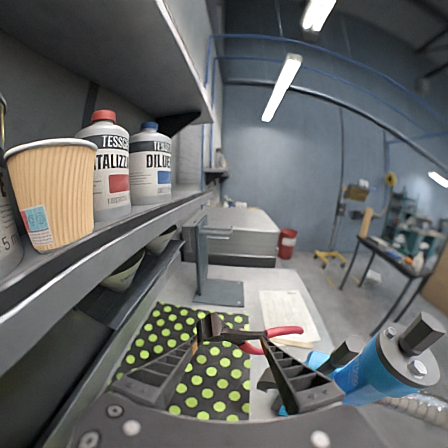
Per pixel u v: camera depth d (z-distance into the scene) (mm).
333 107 1727
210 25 578
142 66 140
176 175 673
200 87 256
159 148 238
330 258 2482
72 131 143
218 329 113
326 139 2016
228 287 540
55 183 57
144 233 145
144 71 157
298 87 1662
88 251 74
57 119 102
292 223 2647
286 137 2148
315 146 2109
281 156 2279
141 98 259
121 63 114
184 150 692
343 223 2484
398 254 817
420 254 470
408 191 1805
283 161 2303
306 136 2076
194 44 468
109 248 95
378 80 1031
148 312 401
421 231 1585
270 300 474
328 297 1509
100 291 213
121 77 152
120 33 55
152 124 235
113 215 158
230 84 1905
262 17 991
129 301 207
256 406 154
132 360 236
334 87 1522
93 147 83
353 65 1095
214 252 752
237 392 191
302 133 2070
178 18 217
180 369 76
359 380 52
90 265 75
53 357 88
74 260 62
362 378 50
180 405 154
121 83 172
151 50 105
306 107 1865
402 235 1902
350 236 2544
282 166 2335
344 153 2027
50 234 62
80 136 104
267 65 1628
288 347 293
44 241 60
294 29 1027
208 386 205
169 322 375
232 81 1827
